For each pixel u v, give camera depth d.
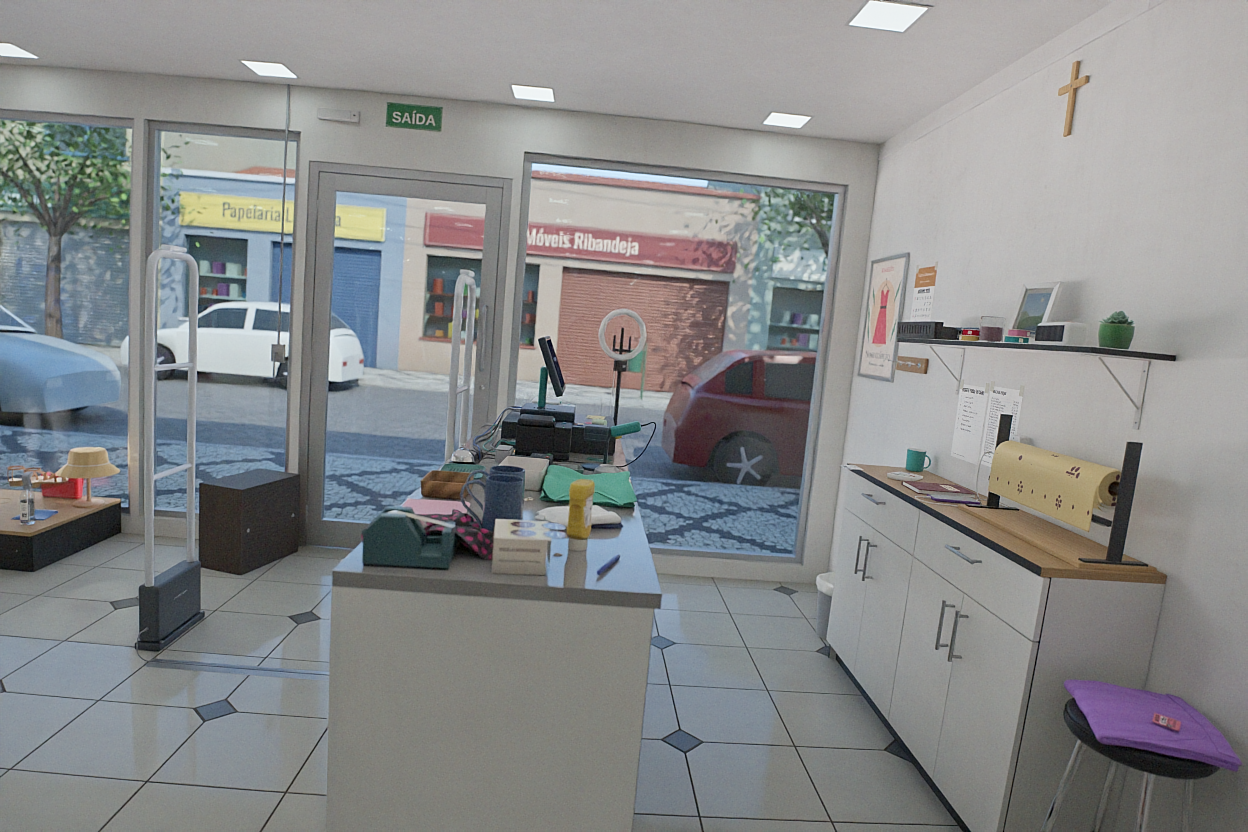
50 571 3.414
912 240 3.480
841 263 4.053
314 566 3.840
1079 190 2.268
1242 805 1.529
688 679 2.957
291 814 1.950
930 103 3.238
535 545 1.361
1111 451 2.045
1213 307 1.729
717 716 2.683
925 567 2.408
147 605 2.743
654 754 2.404
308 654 2.869
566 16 2.672
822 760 2.448
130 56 3.486
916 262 3.419
